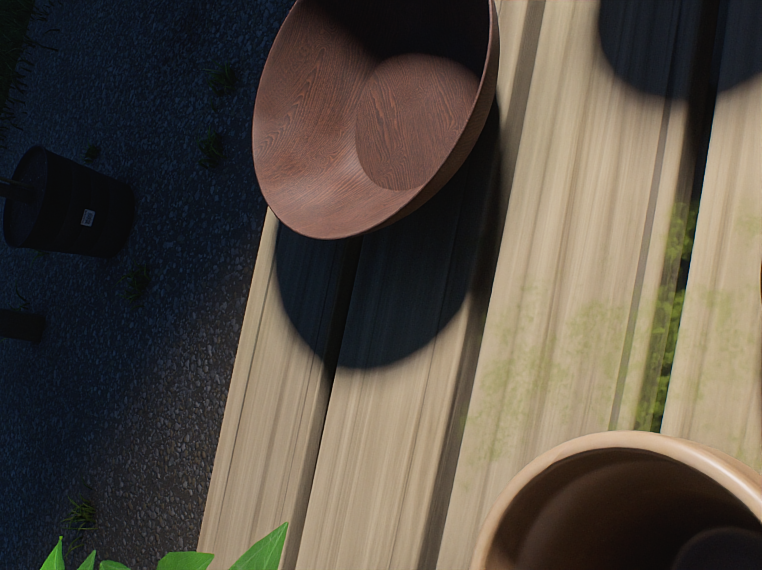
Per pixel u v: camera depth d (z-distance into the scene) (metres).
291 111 0.479
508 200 0.413
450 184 0.420
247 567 0.281
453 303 0.403
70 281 2.541
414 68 0.454
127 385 2.152
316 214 0.441
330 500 0.437
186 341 1.983
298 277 0.493
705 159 0.858
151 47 2.457
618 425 0.328
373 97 0.474
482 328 0.407
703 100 0.345
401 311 0.427
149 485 1.982
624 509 0.265
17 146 3.170
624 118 0.353
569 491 0.252
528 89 0.416
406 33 0.462
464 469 0.378
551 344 0.358
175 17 2.382
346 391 0.445
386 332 0.432
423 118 0.441
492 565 0.250
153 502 1.955
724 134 0.318
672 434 0.311
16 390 2.699
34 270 2.779
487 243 0.403
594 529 0.266
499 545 0.250
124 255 2.306
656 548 0.288
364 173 0.466
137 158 2.368
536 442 0.354
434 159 0.429
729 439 0.294
